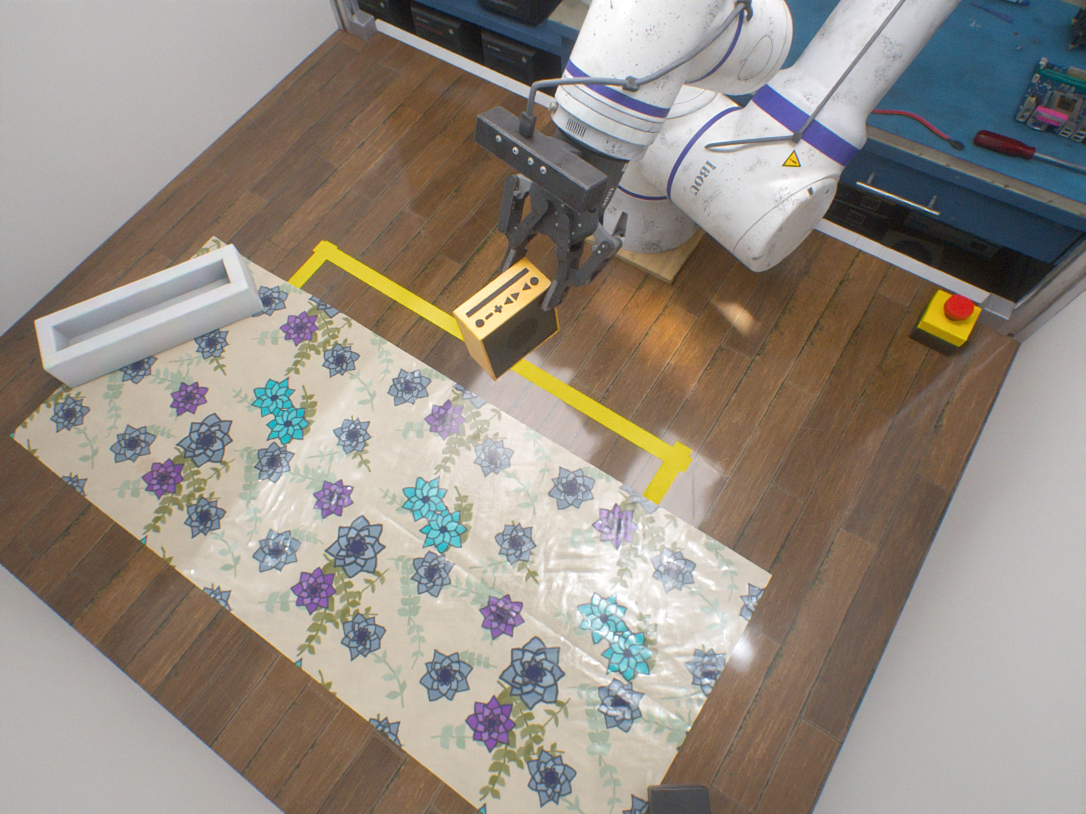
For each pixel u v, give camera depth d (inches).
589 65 22.73
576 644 37.36
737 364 43.99
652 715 35.77
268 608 38.81
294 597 39.03
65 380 44.29
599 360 44.52
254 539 40.54
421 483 41.53
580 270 26.99
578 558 39.29
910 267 46.59
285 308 47.14
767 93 35.25
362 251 48.91
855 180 54.84
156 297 45.93
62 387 45.31
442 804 34.54
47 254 47.11
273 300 47.44
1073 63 52.59
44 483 42.60
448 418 43.18
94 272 49.13
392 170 51.92
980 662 26.66
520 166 23.13
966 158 49.23
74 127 44.43
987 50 53.54
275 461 42.51
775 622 37.45
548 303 28.44
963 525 35.98
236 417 43.88
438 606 38.50
